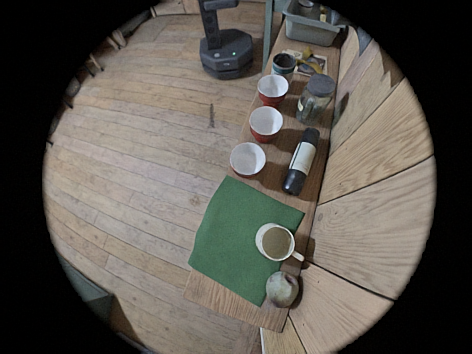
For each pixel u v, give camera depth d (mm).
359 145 299
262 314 379
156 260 1239
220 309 387
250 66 1638
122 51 1981
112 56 1979
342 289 216
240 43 1472
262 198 454
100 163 1506
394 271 140
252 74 1672
